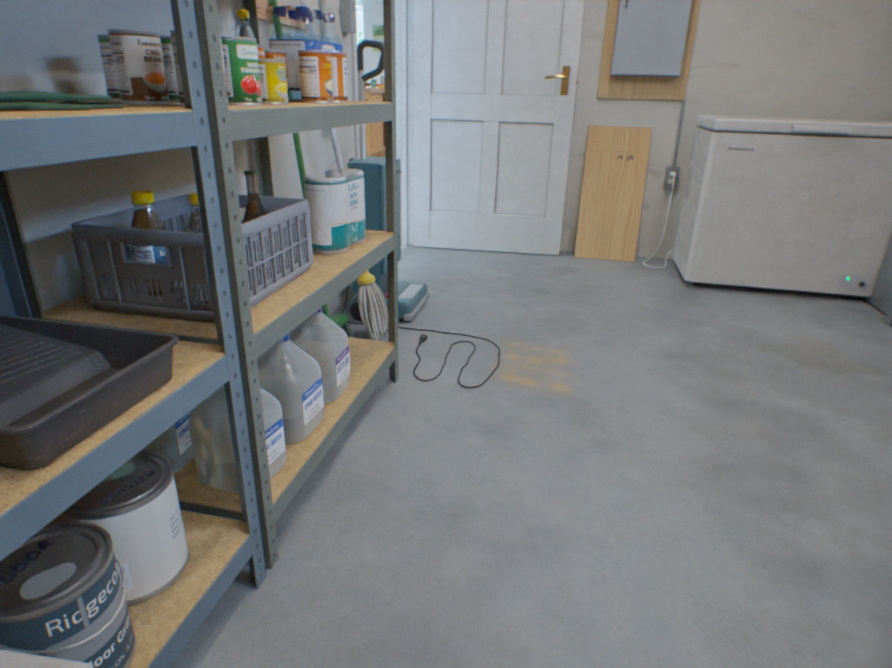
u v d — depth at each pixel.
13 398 0.773
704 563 1.274
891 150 2.675
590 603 1.165
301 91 1.352
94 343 0.907
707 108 3.309
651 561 1.275
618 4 3.195
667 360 2.251
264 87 1.135
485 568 1.243
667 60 3.153
